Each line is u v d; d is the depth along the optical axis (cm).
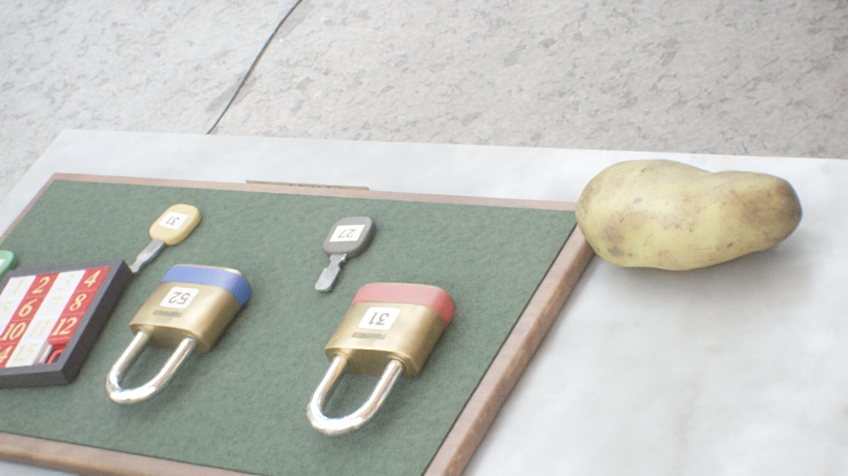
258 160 116.1
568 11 221.2
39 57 260.5
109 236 113.6
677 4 214.2
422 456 90.6
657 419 88.7
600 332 94.2
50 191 119.6
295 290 103.3
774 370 88.1
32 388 105.8
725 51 204.8
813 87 195.1
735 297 92.5
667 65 206.9
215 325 101.8
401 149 111.4
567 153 105.3
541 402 92.3
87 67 253.7
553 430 90.6
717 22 209.1
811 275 91.6
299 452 94.0
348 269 102.9
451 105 216.5
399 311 95.6
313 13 242.0
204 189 113.4
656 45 210.2
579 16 219.7
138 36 254.5
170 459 97.3
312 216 107.5
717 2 211.7
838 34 199.8
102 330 107.2
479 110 213.8
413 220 103.8
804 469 83.3
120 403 100.3
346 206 107.0
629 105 204.3
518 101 212.3
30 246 116.0
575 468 88.4
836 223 93.5
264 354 100.4
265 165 115.4
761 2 208.7
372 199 106.6
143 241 111.9
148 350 104.3
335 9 240.8
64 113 247.3
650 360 91.6
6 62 263.0
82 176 119.8
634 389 90.6
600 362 92.7
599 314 95.2
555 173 104.5
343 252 103.2
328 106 225.7
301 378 97.9
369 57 229.9
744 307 91.8
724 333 91.0
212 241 109.4
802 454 84.0
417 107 218.7
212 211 111.5
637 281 95.9
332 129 221.9
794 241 93.7
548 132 206.2
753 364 88.9
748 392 87.7
